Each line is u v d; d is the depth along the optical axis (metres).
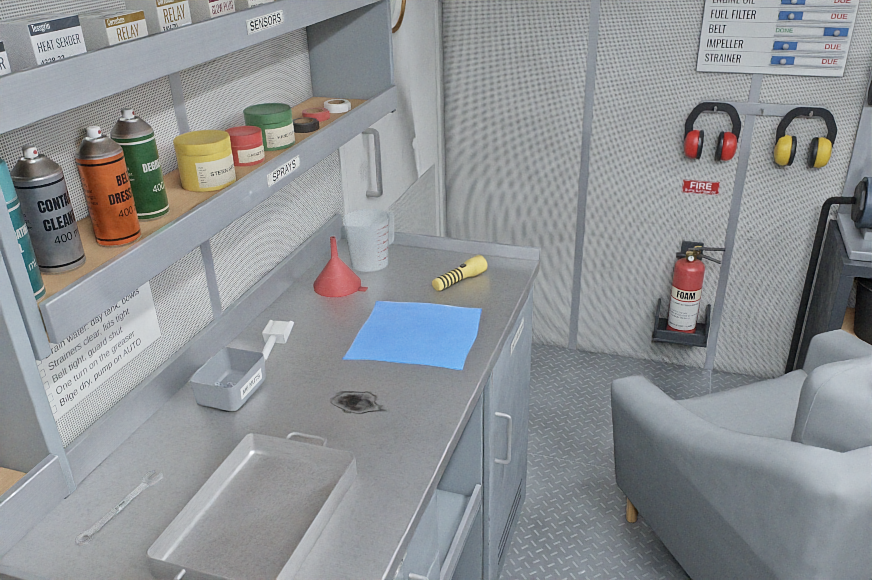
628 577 2.220
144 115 1.371
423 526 1.322
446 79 2.949
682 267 2.857
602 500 2.499
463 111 2.985
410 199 2.755
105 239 1.142
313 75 1.935
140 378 1.453
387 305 1.836
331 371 1.595
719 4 2.524
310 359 1.638
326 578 1.115
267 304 1.844
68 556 1.166
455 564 1.677
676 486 1.958
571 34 2.727
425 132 2.827
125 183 1.127
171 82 1.427
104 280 0.998
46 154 1.173
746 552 1.710
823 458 1.497
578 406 2.951
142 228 1.214
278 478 1.304
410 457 1.347
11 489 0.802
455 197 3.165
